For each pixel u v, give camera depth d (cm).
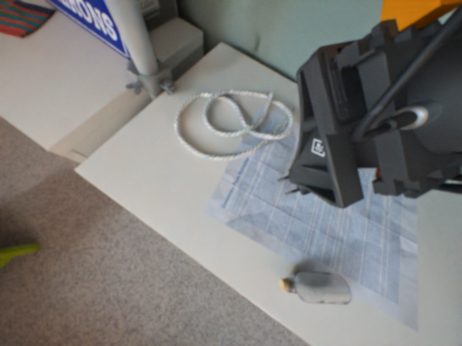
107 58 34.2
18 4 35.7
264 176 28.9
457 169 8.9
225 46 40.6
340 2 27.5
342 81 8.1
